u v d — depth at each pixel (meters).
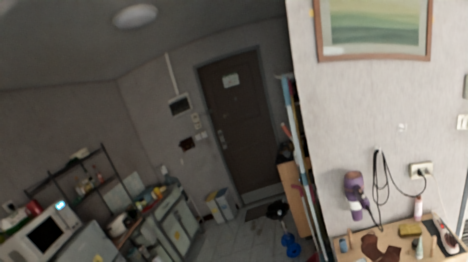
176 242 1.843
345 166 0.879
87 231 0.650
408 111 0.818
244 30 1.491
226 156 2.349
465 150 1.057
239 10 1.102
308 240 2.274
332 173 0.875
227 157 2.364
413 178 1.015
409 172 1.015
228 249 2.206
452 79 0.777
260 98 2.113
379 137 0.852
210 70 1.592
